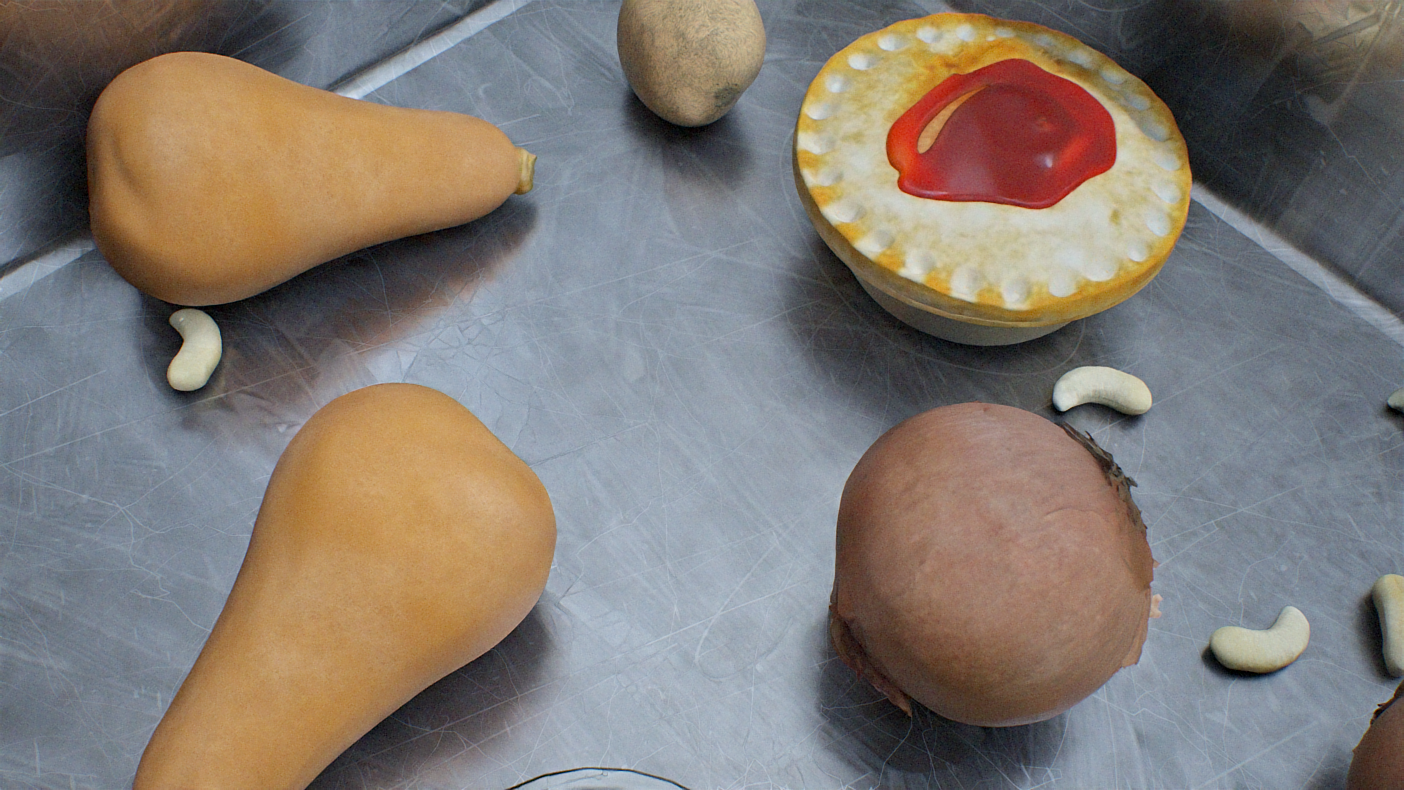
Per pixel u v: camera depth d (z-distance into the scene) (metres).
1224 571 0.403
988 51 0.443
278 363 0.427
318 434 0.340
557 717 0.371
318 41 0.468
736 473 0.413
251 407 0.418
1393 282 0.446
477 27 0.506
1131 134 0.429
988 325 0.401
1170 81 0.468
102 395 0.418
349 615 0.328
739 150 0.481
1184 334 0.447
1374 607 0.398
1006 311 0.396
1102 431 0.426
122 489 0.402
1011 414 0.348
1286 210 0.461
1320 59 0.426
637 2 0.463
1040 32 0.455
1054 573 0.321
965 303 0.396
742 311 0.444
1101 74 0.445
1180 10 0.452
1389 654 0.382
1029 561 0.321
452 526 0.330
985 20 0.456
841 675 0.381
